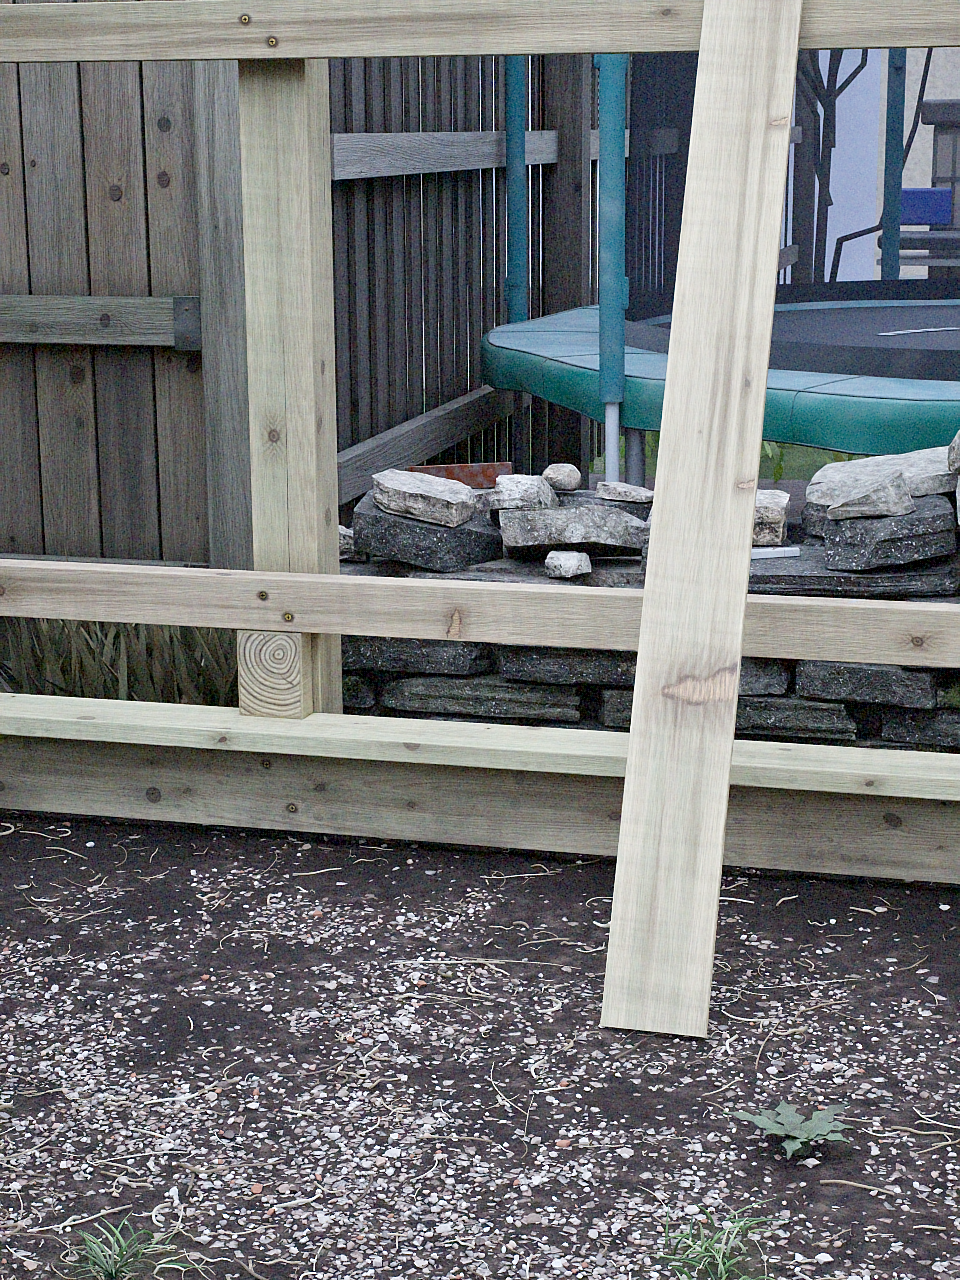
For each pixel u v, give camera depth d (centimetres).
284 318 314.9
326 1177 223.7
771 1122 229.3
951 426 357.8
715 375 272.6
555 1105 240.2
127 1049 255.0
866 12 280.5
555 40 291.5
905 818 302.1
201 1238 210.5
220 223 383.0
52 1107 240.5
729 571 266.7
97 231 395.9
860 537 323.7
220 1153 229.5
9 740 336.4
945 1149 229.4
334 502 327.7
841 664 325.1
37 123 394.3
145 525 406.1
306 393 316.5
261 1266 206.4
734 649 264.4
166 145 388.9
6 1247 210.4
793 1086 244.4
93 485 406.8
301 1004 268.1
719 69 281.3
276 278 313.9
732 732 262.4
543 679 336.5
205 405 391.2
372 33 297.8
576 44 290.9
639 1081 245.5
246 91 309.1
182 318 389.7
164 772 330.6
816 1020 261.8
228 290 385.3
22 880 313.2
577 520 336.6
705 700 264.1
